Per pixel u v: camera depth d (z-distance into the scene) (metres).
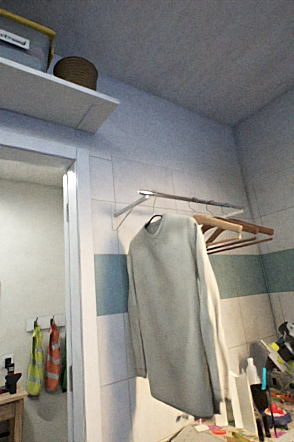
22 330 2.358
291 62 1.572
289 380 1.424
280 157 1.810
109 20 1.231
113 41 1.334
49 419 2.286
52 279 2.619
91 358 1.040
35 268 2.561
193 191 1.669
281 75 1.664
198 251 0.852
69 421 1.107
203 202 1.275
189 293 0.873
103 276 1.176
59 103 1.134
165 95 1.736
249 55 1.496
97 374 1.035
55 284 2.621
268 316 1.734
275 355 1.276
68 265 1.264
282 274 1.738
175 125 1.758
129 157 1.457
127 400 1.083
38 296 2.507
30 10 1.156
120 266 1.236
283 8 1.255
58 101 1.122
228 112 1.968
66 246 1.301
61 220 2.837
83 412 0.984
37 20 1.200
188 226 0.908
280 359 1.258
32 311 2.444
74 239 1.184
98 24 1.244
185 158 1.719
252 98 1.845
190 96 1.767
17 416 1.889
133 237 1.203
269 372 1.592
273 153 1.853
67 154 1.233
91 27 1.255
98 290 1.145
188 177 1.680
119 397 1.069
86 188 1.238
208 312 0.802
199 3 1.197
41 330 2.441
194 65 1.526
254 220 1.930
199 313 0.843
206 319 0.806
